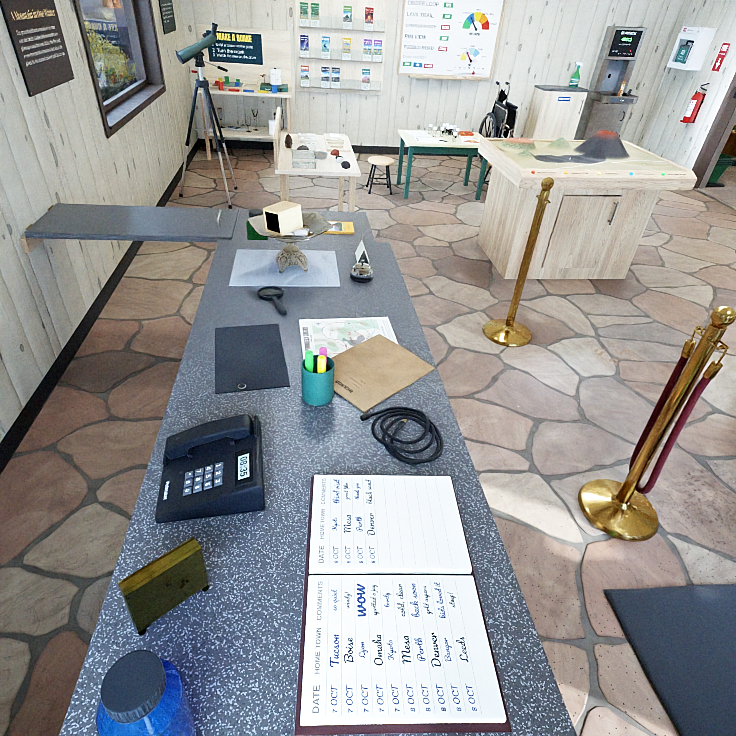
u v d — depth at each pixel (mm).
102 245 3328
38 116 2575
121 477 2199
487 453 2439
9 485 2138
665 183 3541
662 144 6757
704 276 4238
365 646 783
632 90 6820
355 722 707
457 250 4413
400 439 1171
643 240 4832
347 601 837
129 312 3280
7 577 1822
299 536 948
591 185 3489
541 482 2312
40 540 1945
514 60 6455
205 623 813
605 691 1633
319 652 771
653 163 3738
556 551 2027
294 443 1141
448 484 1045
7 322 2256
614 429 2636
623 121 6747
